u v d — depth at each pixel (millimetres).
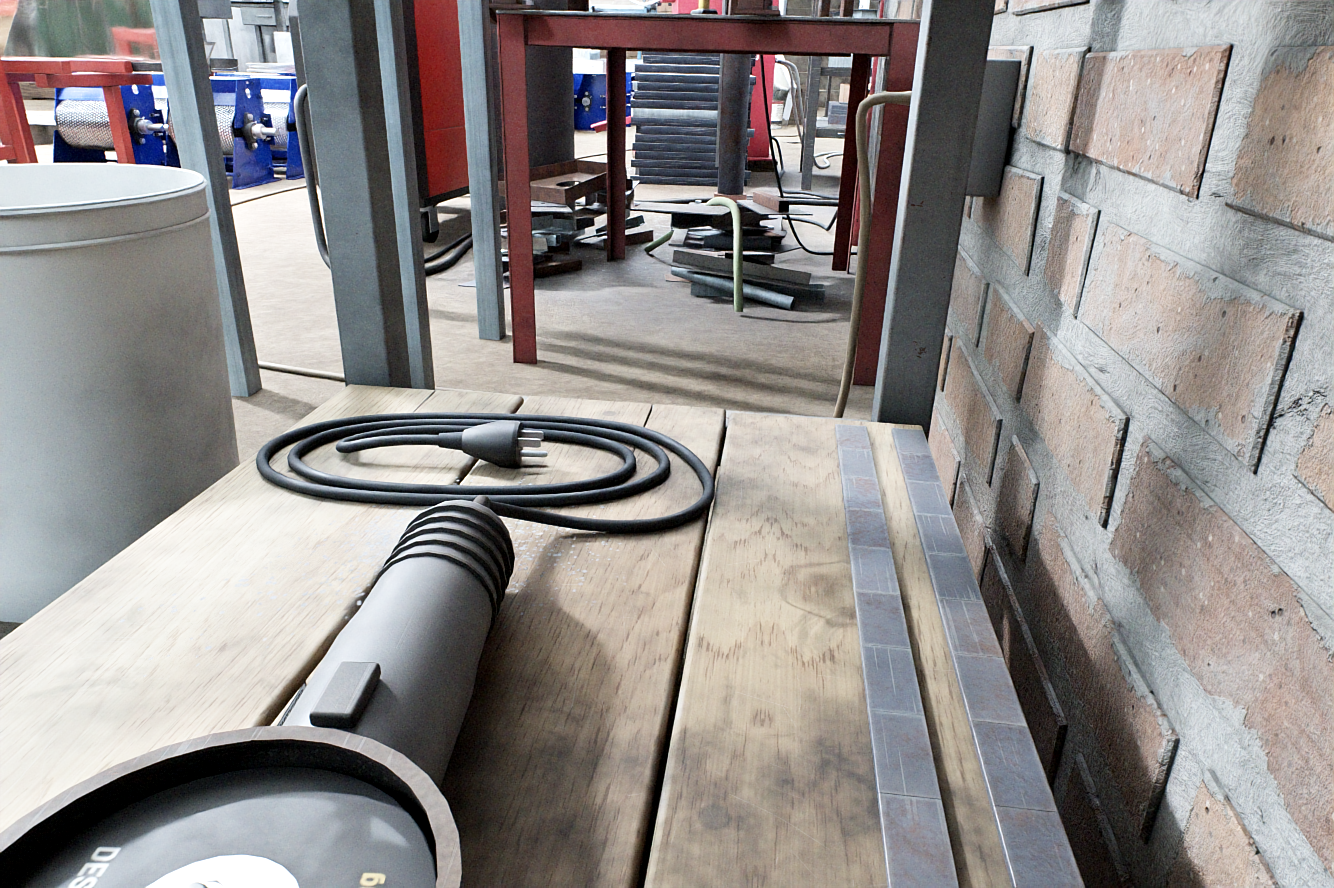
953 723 402
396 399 757
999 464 784
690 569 518
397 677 330
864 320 1380
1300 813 324
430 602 377
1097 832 503
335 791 262
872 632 458
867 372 1412
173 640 444
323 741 267
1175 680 433
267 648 440
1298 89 358
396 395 766
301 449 644
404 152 1139
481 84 1426
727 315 1789
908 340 722
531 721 396
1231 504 393
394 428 678
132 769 255
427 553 411
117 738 380
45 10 3062
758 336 1659
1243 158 398
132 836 245
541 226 2006
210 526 549
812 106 3412
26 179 879
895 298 710
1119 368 531
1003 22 892
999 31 907
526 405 752
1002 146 819
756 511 586
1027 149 769
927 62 640
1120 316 525
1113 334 533
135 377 748
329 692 308
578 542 543
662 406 758
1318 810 314
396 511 574
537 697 411
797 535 558
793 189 3573
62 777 359
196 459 823
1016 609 692
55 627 451
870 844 339
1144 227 509
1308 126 350
